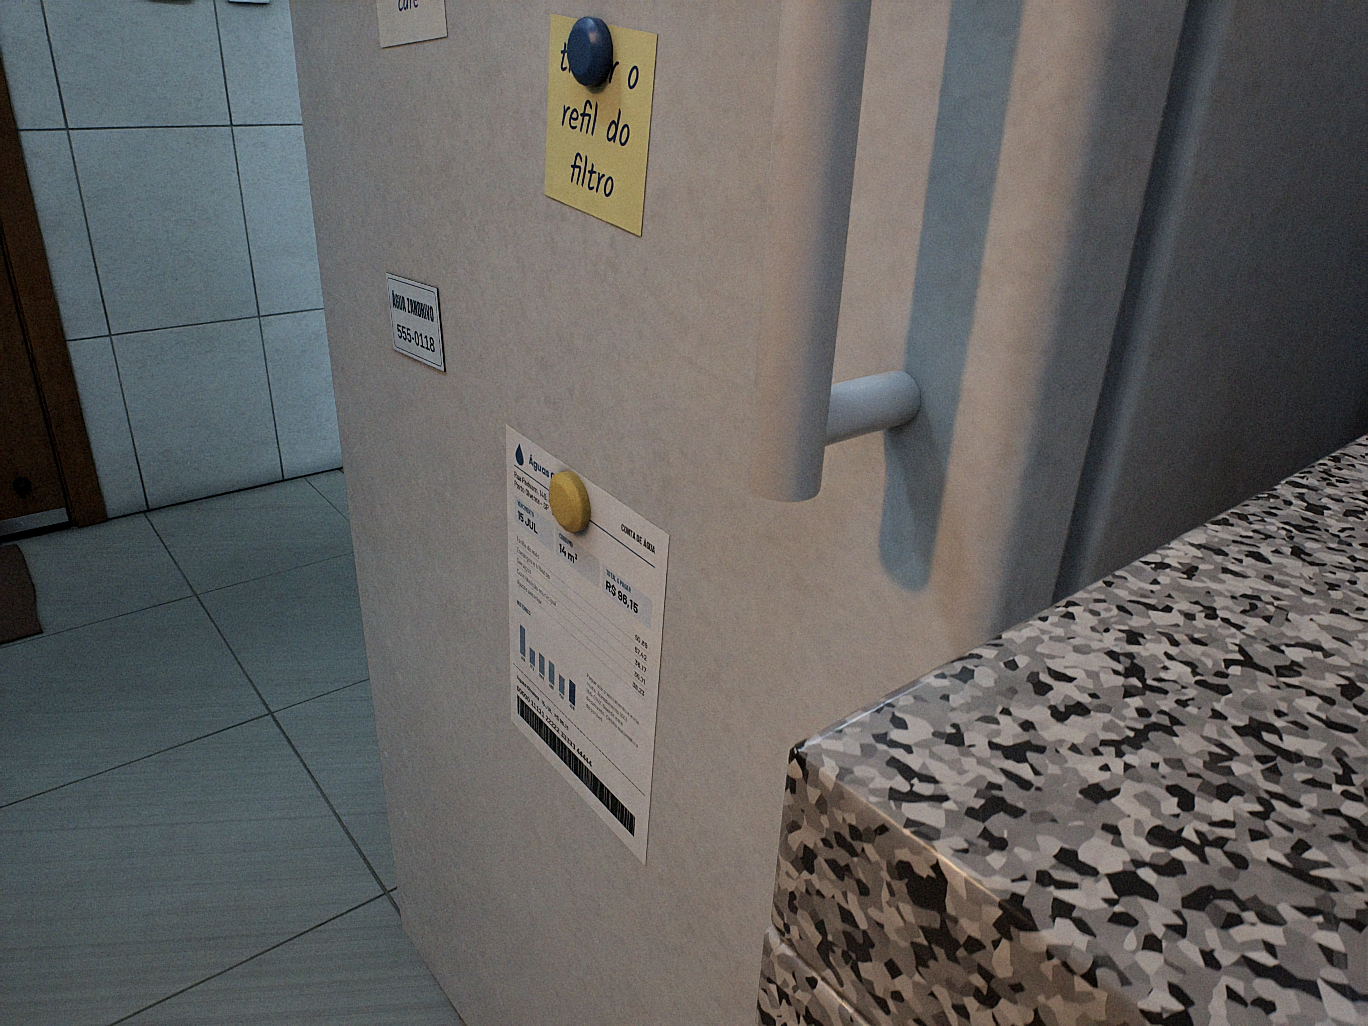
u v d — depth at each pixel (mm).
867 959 108
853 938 109
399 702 813
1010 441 283
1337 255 388
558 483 483
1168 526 374
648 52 362
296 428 2284
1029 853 96
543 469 508
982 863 95
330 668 1618
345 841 1264
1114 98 245
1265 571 154
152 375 2041
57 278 1867
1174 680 125
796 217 244
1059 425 289
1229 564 156
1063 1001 87
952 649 317
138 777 1357
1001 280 269
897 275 297
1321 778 108
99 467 2039
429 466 633
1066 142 247
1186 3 253
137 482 2099
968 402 288
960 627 313
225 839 1257
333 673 1606
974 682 123
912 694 120
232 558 1952
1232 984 82
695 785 466
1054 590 331
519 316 490
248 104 1970
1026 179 256
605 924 590
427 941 937
